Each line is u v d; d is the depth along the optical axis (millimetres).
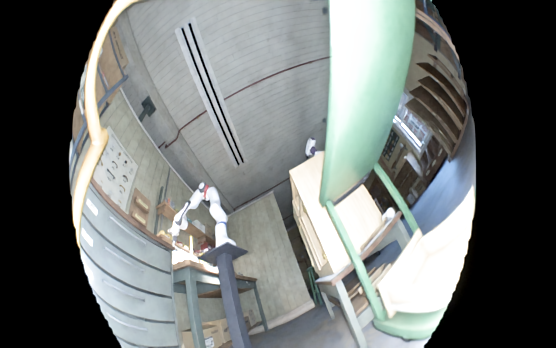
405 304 204
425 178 1982
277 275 2442
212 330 895
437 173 1422
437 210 665
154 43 1284
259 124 3161
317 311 1573
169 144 2128
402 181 2731
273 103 2970
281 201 5679
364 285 393
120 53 547
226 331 1084
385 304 297
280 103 3036
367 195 845
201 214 2535
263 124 3203
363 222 762
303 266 6746
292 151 4145
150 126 2011
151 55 1362
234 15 1653
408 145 2576
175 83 1871
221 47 1898
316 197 947
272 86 2717
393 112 424
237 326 662
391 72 283
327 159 455
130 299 304
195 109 2333
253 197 4754
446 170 883
